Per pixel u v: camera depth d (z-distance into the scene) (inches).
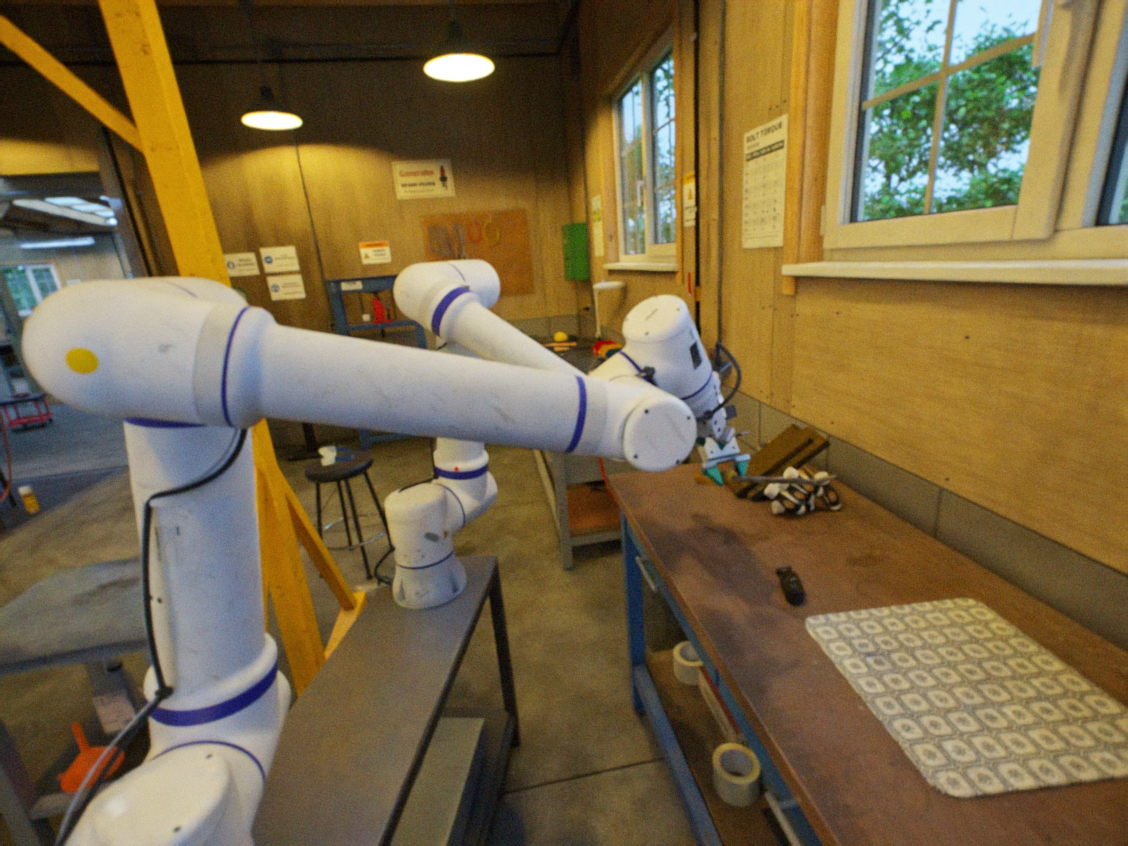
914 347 49.04
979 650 35.77
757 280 74.48
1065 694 32.14
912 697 32.60
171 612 27.66
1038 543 40.17
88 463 208.20
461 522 59.08
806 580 44.46
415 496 56.03
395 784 37.50
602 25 132.45
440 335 47.70
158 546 26.75
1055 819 25.83
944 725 30.67
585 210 171.59
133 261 155.80
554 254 203.98
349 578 115.02
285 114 156.90
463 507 59.14
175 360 19.78
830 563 46.49
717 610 41.70
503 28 181.47
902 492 52.73
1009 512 42.05
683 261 99.71
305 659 69.01
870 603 41.17
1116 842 24.80
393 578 58.61
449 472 58.73
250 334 20.82
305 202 185.83
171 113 51.40
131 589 65.38
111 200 160.91
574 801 64.47
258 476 60.94
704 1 80.12
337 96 179.02
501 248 199.33
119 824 24.51
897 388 51.65
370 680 47.07
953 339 44.96
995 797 26.93
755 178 71.76
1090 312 34.94
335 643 83.09
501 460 175.29
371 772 38.55
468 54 117.33
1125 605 35.20
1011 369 40.44
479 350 46.52
